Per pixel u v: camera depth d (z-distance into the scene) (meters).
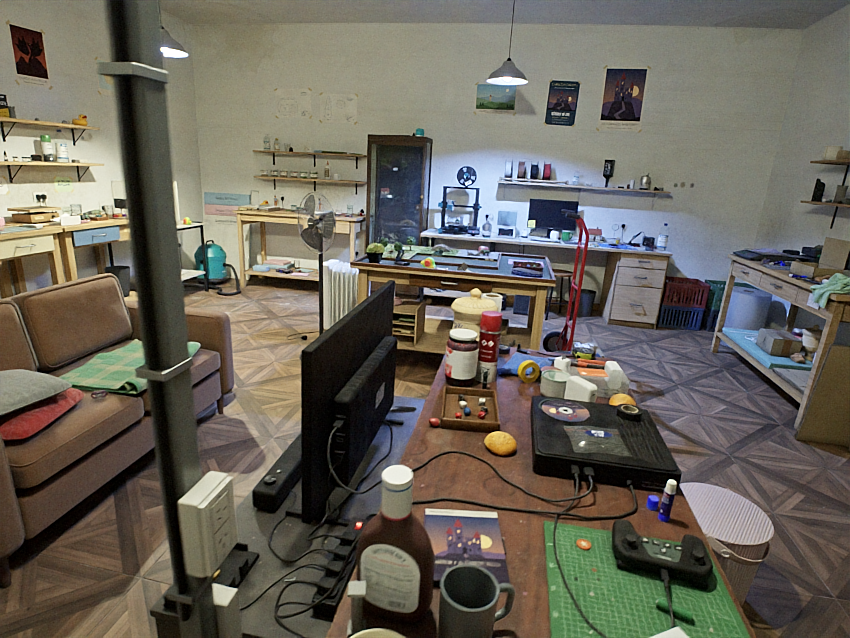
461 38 4.897
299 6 4.630
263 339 3.938
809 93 4.165
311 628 0.947
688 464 2.489
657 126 4.786
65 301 2.197
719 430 2.854
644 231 5.079
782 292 3.214
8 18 3.452
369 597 0.699
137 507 1.968
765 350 3.544
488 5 4.335
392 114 5.229
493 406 1.367
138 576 1.640
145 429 2.072
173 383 0.622
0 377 1.709
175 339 0.617
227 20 5.160
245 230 5.790
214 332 2.538
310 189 5.631
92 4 4.121
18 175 3.670
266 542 1.159
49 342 2.114
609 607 0.740
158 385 0.615
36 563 1.661
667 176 4.893
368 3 4.458
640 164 4.910
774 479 2.390
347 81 5.221
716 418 3.002
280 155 5.586
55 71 3.866
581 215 5.154
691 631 0.704
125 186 0.555
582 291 5.175
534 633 0.695
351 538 1.104
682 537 0.901
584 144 4.957
